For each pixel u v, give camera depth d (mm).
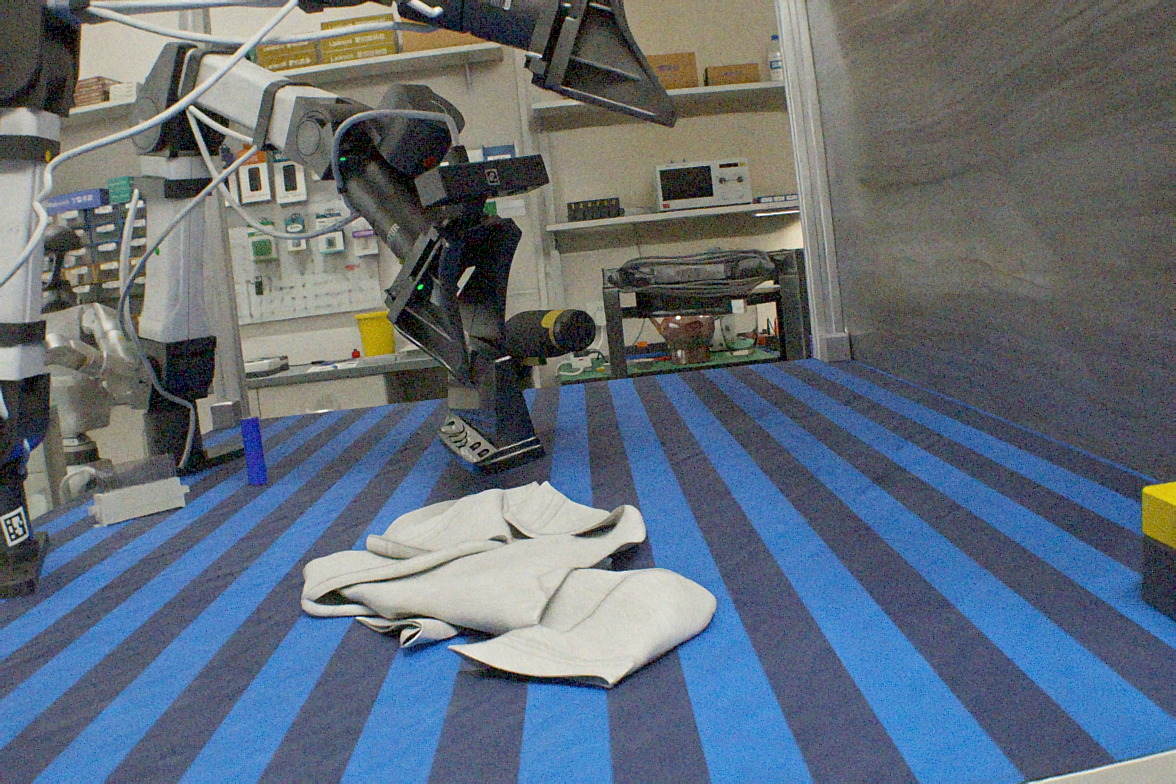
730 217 3974
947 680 458
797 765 401
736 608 594
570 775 416
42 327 837
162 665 586
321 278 3941
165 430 1256
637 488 930
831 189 1662
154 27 769
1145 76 675
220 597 719
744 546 715
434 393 4015
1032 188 906
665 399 1456
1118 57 709
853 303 1615
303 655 588
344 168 1043
